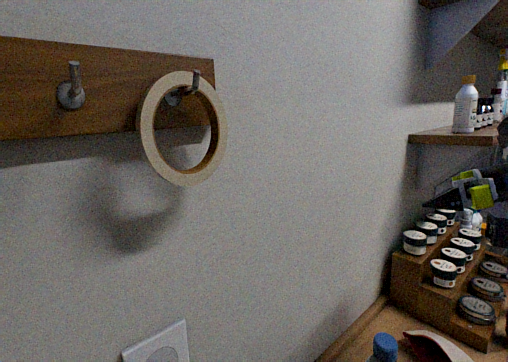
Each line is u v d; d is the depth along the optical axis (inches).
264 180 17.26
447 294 26.71
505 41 49.37
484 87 52.53
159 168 10.57
